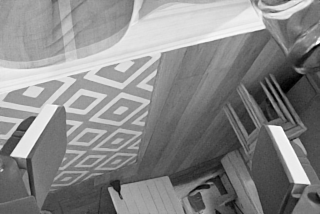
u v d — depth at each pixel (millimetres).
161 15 208
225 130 3619
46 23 113
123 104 2098
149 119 2492
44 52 120
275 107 2625
